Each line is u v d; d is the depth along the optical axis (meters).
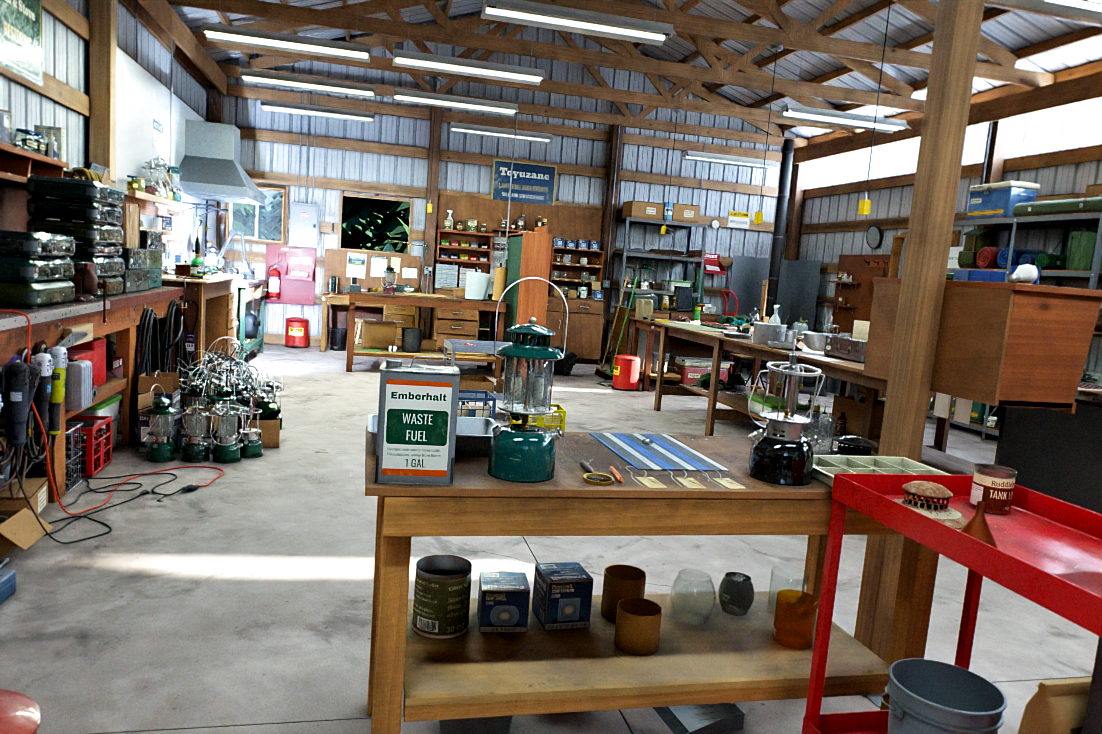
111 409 4.687
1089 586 1.377
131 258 5.000
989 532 1.545
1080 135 7.412
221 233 10.371
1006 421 4.001
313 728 2.138
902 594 2.088
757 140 11.765
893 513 1.667
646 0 9.710
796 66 9.804
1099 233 6.444
